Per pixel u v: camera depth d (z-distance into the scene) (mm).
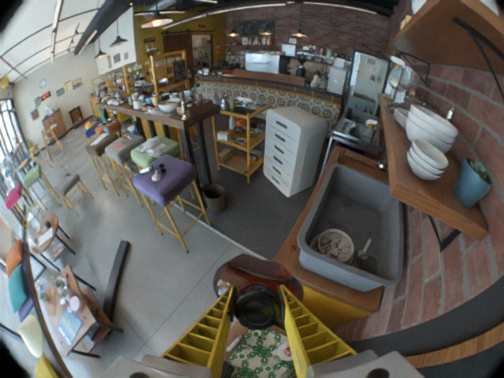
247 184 2254
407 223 560
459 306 139
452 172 266
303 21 3529
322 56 3802
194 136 3186
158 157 1383
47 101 2865
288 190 2021
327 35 3505
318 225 724
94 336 672
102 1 1109
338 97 2487
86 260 1271
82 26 1593
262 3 1832
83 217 1670
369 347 347
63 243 1121
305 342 65
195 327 75
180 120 1143
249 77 3073
